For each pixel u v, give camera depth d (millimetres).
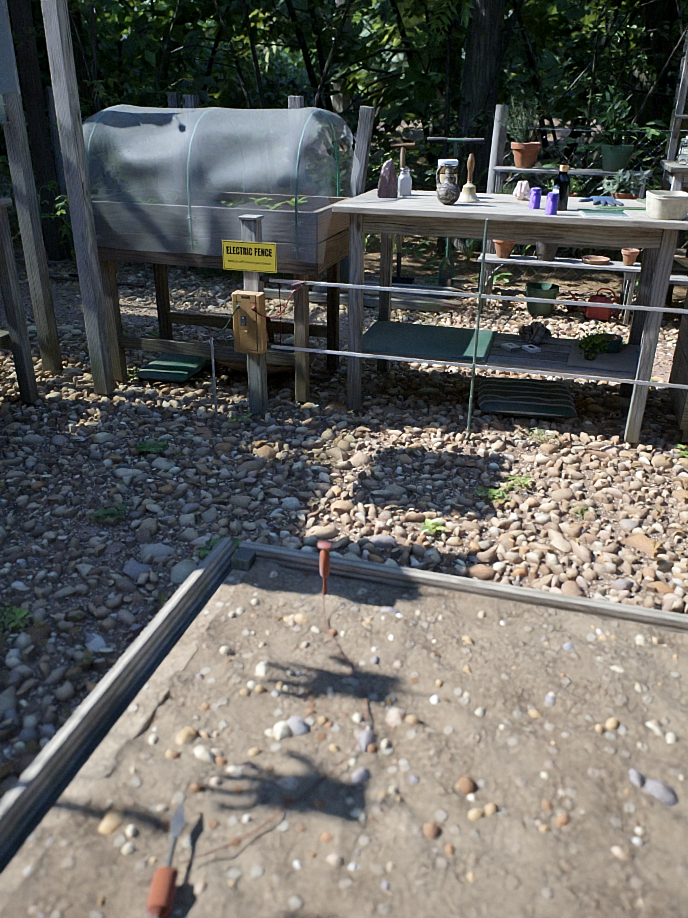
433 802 1183
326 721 1339
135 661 1440
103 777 1222
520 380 3098
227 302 4431
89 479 2387
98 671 1587
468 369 3423
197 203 3112
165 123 4777
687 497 2271
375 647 1518
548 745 1283
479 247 5869
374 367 3371
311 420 2805
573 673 1447
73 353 3558
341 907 1023
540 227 2453
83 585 1834
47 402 2955
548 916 1013
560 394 2954
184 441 2635
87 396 3046
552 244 4045
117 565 1942
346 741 1304
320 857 1104
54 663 1561
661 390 3160
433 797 1188
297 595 1680
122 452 2536
